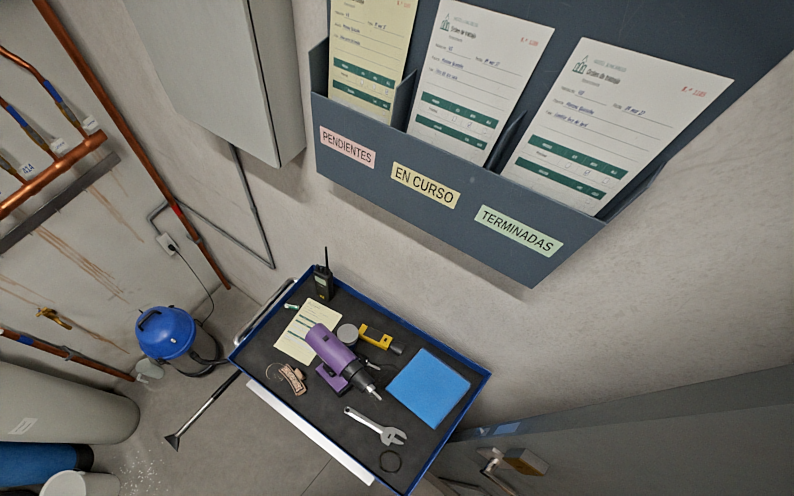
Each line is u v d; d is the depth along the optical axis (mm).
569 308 442
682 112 236
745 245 273
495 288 507
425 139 377
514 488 633
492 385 755
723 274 298
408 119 385
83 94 914
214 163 834
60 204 1037
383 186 445
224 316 1878
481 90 307
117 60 756
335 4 336
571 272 399
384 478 656
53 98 830
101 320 1444
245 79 416
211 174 900
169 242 1445
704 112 231
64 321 1308
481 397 844
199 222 1370
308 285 834
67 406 1245
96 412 1396
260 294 1651
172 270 1582
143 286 1506
